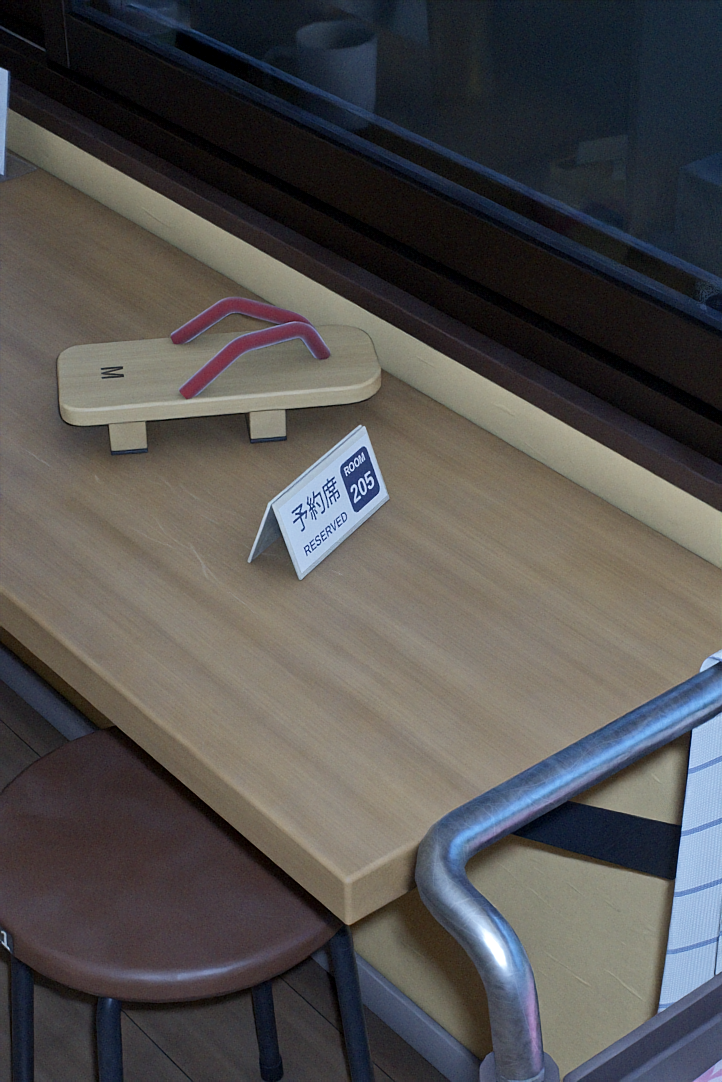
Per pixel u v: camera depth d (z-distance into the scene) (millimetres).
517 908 1902
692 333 1498
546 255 1591
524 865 1867
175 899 1651
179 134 1923
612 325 1562
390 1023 2156
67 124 2025
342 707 1391
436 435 1666
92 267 1910
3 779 2485
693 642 1443
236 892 1657
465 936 955
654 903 1734
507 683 1409
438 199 1669
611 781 1719
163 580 1511
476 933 952
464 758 1347
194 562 1529
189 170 1923
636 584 1499
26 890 1663
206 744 1362
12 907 1649
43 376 1751
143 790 1756
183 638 1454
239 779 1333
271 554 1535
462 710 1386
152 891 1659
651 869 1620
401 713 1385
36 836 1714
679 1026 1023
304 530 1511
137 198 1972
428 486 1606
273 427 1654
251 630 1461
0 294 1870
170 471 1629
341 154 1748
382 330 1741
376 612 1476
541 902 1867
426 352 1704
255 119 1827
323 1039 2149
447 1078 2105
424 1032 2105
